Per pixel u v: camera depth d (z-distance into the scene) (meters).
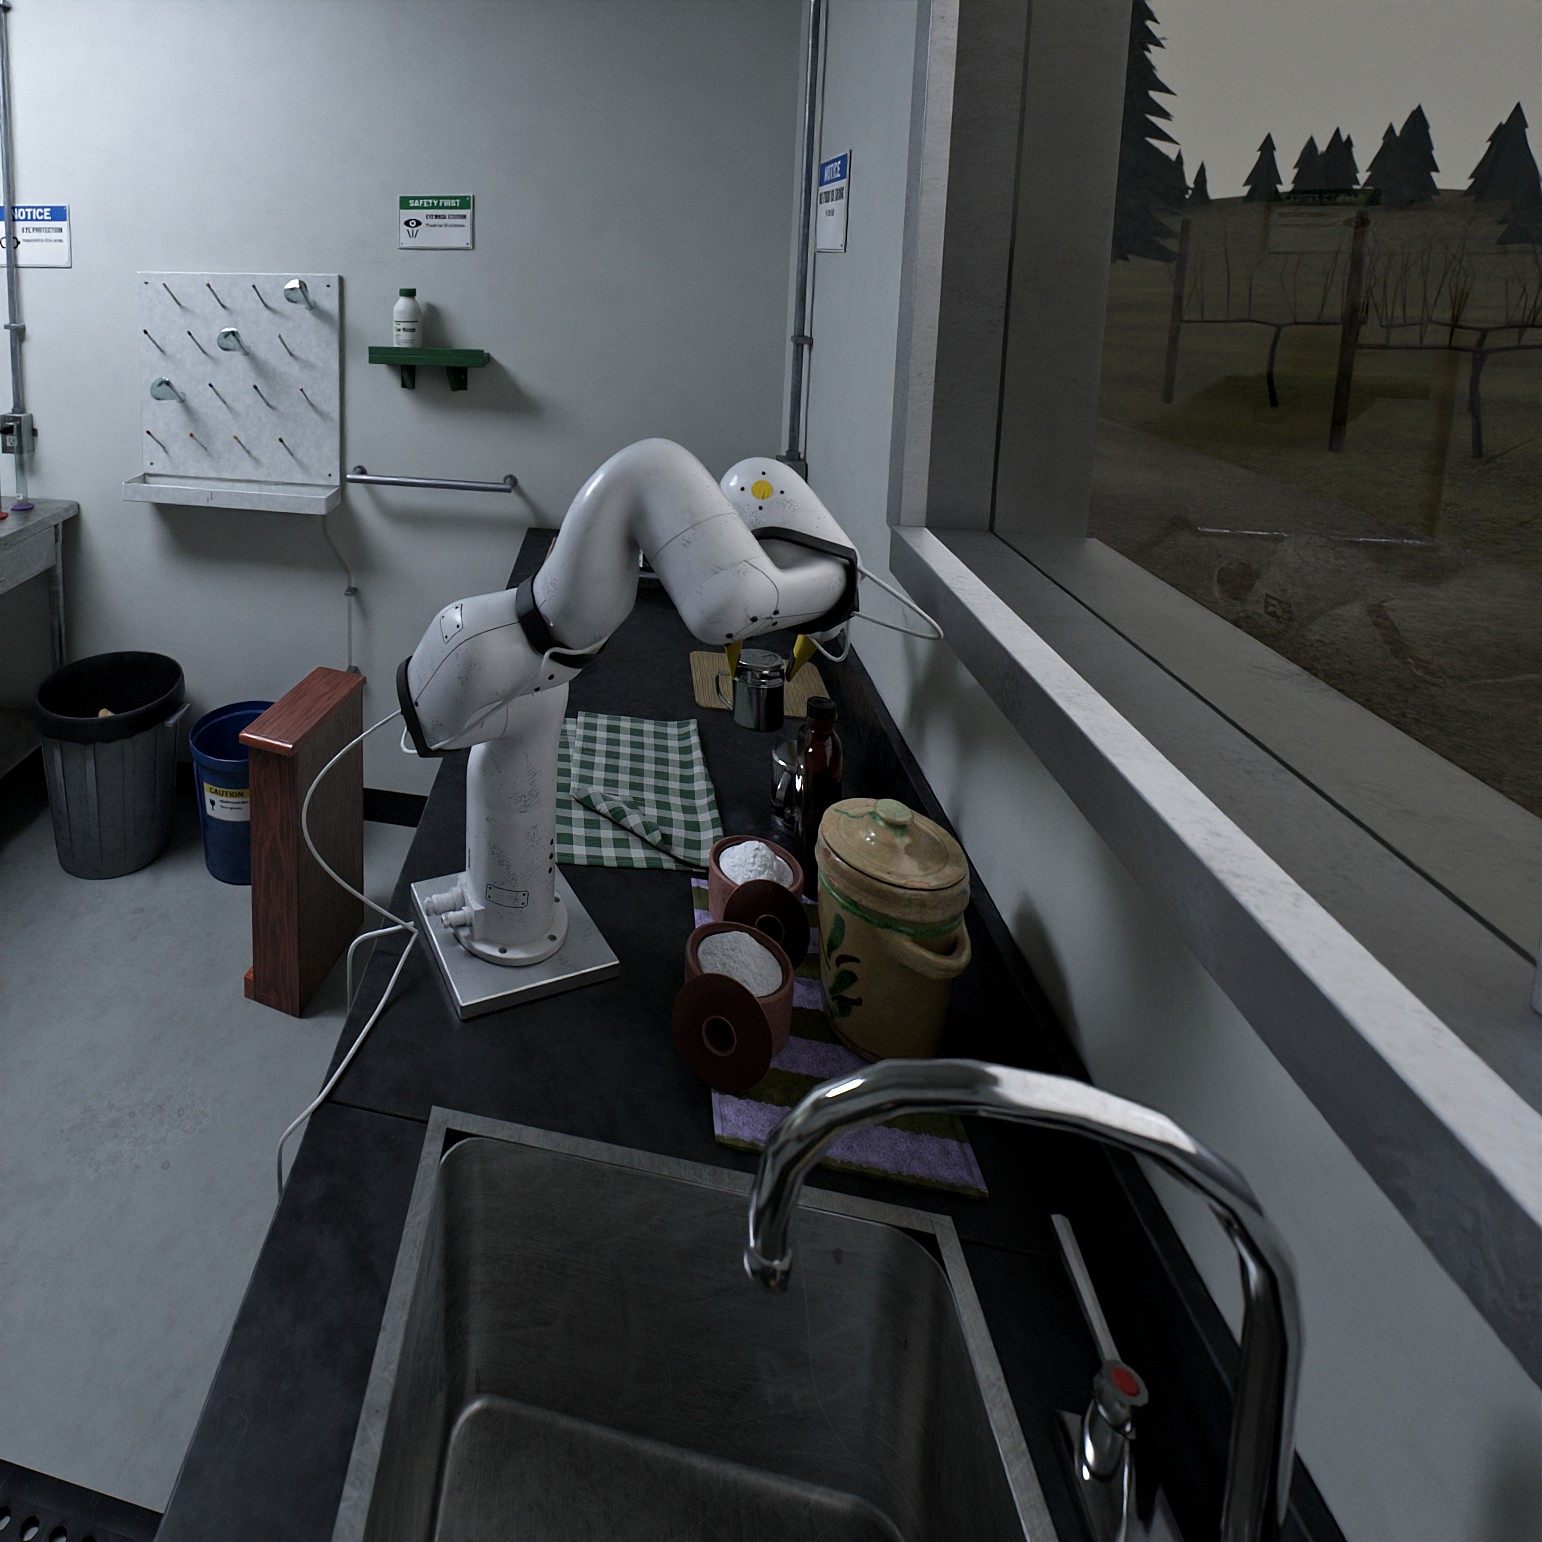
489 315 2.316
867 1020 0.796
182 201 2.467
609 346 2.259
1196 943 0.547
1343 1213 0.459
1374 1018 0.432
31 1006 1.914
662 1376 0.721
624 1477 0.706
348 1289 0.631
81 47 2.484
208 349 2.478
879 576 1.322
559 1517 0.684
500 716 0.868
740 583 0.676
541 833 0.905
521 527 2.356
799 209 2.043
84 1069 1.769
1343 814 0.588
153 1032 1.853
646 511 0.734
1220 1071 0.555
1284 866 0.538
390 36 2.297
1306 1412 0.480
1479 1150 0.369
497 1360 0.751
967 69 1.123
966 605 0.930
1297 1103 0.492
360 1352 0.595
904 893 0.765
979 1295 0.630
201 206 2.456
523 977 0.881
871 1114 0.427
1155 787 0.617
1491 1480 0.380
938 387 1.168
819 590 0.714
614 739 1.334
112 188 2.508
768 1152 0.448
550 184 2.249
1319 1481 0.470
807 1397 0.696
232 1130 1.649
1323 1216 0.472
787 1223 0.444
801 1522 0.682
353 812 2.082
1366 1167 0.420
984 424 1.161
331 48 2.333
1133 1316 0.602
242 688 2.583
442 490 2.392
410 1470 0.617
